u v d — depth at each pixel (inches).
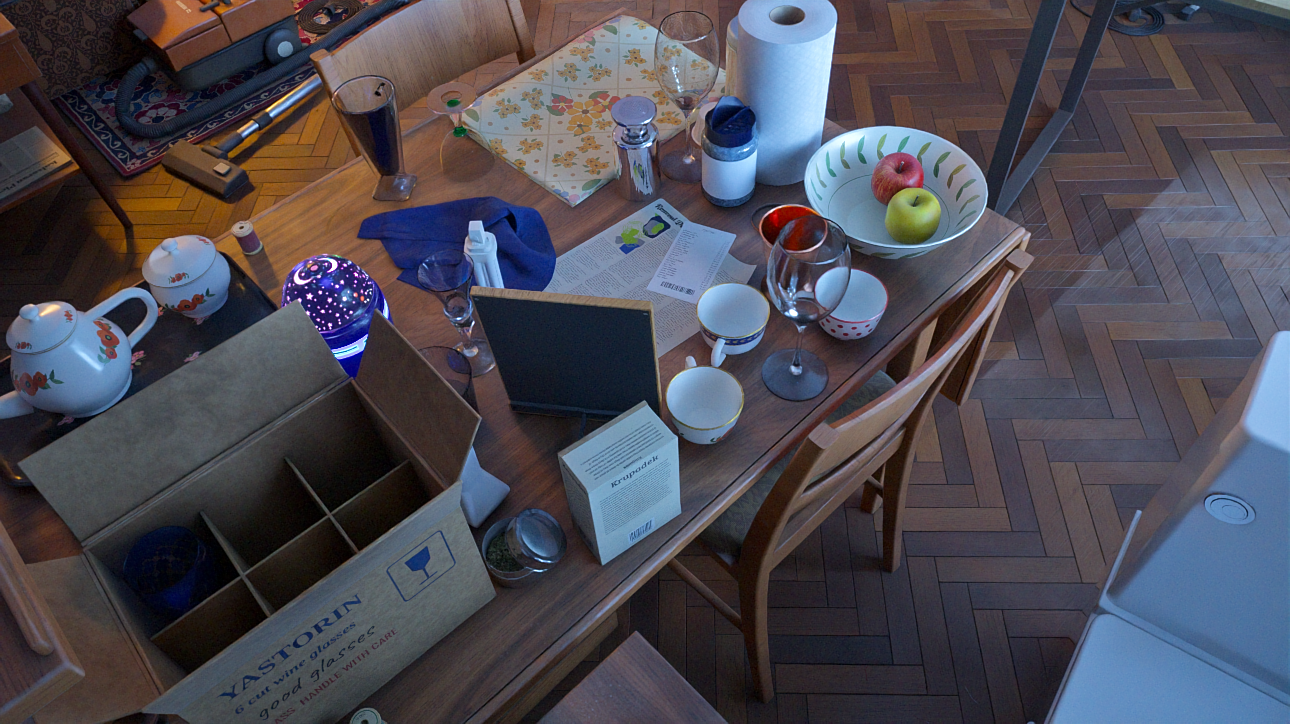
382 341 33.69
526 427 43.29
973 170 47.91
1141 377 78.80
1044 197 92.63
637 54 60.33
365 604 31.97
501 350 39.18
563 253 50.10
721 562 53.87
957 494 72.93
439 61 62.36
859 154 50.50
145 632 31.14
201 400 33.07
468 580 35.88
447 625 36.86
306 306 41.67
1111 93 101.99
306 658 31.46
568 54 59.84
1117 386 78.36
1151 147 96.32
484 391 44.70
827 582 69.03
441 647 37.03
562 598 38.03
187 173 100.26
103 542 31.72
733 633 67.03
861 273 45.10
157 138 105.53
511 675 36.19
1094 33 91.90
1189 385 78.05
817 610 67.75
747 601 54.45
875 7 114.47
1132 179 93.59
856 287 45.75
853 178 50.80
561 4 118.54
